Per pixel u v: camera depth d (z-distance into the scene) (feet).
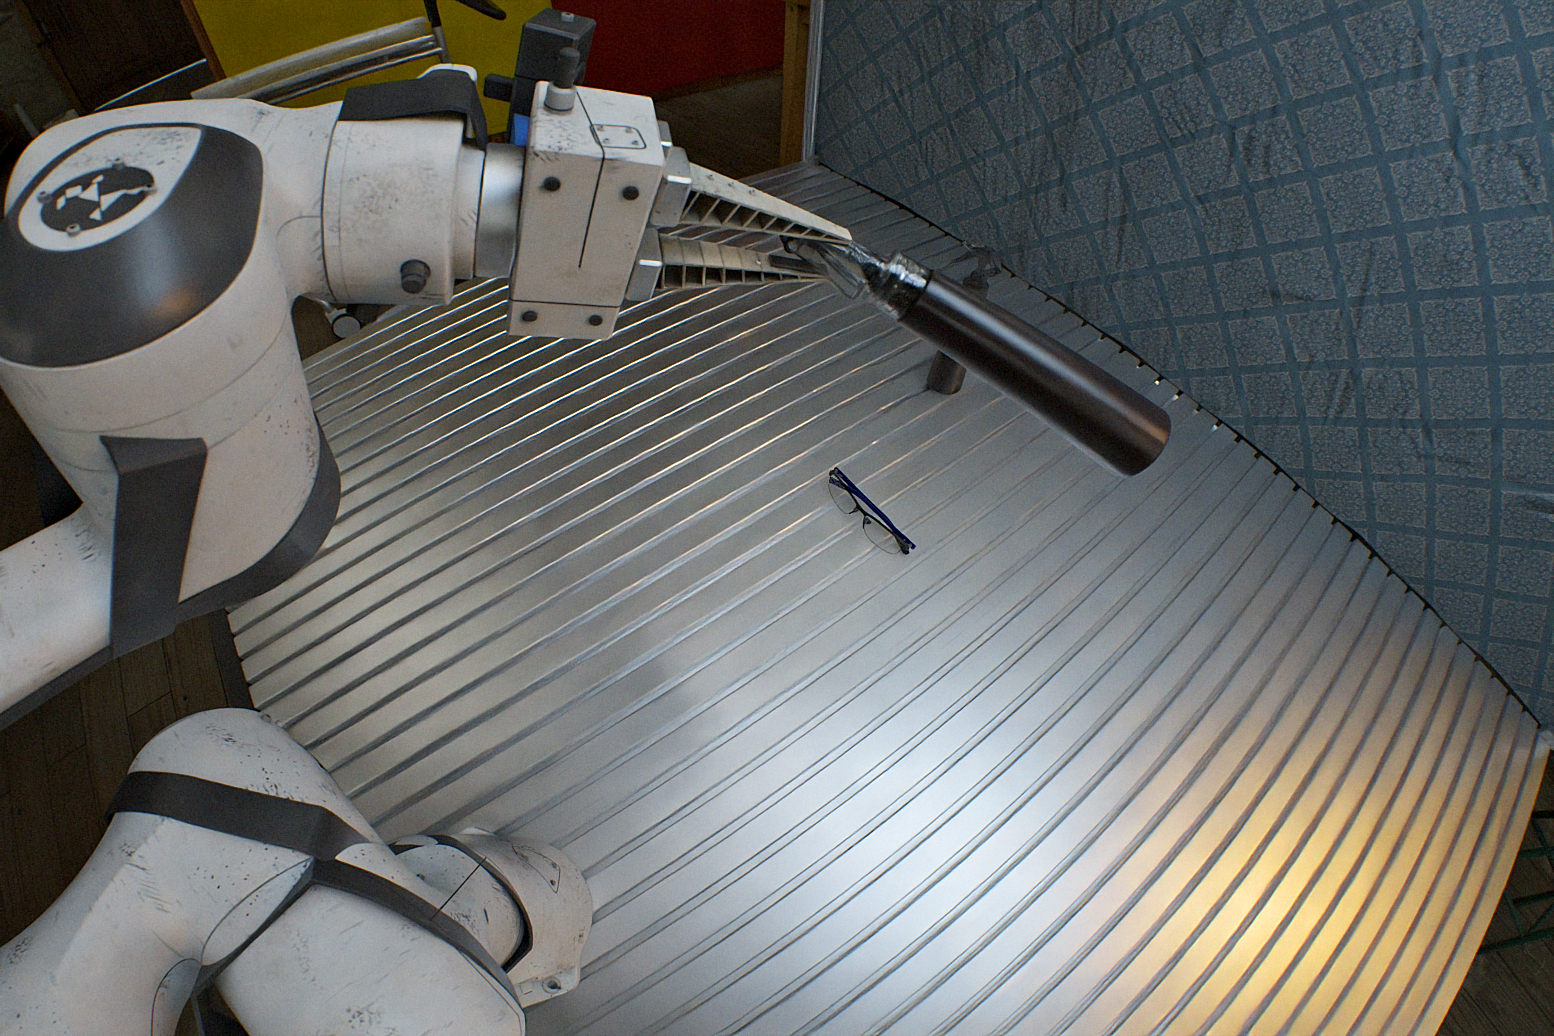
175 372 0.449
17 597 0.513
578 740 2.071
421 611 2.309
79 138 0.478
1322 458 2.512
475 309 3.254
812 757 2.028
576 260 0.819
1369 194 1.754
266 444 0.608
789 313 3.220
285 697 2.068
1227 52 1.865
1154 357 3.051
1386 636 2.257
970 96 2.970
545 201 0.720
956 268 3.490
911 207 3.837
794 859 1.848
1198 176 2.311
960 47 2.814
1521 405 1.634
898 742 2.055
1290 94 1.784
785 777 1.992
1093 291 3.138
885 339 3.118
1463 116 1.323
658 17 8.681
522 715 2.083
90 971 0.498
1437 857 1.686
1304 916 1.642
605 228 0.780
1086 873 1.795
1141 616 2.303
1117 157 2.566
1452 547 2.107
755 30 9.816
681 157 0.810
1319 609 2.307
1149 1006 1.540
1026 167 3.011
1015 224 3.298
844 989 1.627
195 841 0.690
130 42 14.313
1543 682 1.890
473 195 0.709
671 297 3.282
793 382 2.992
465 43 7.477
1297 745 1.992
